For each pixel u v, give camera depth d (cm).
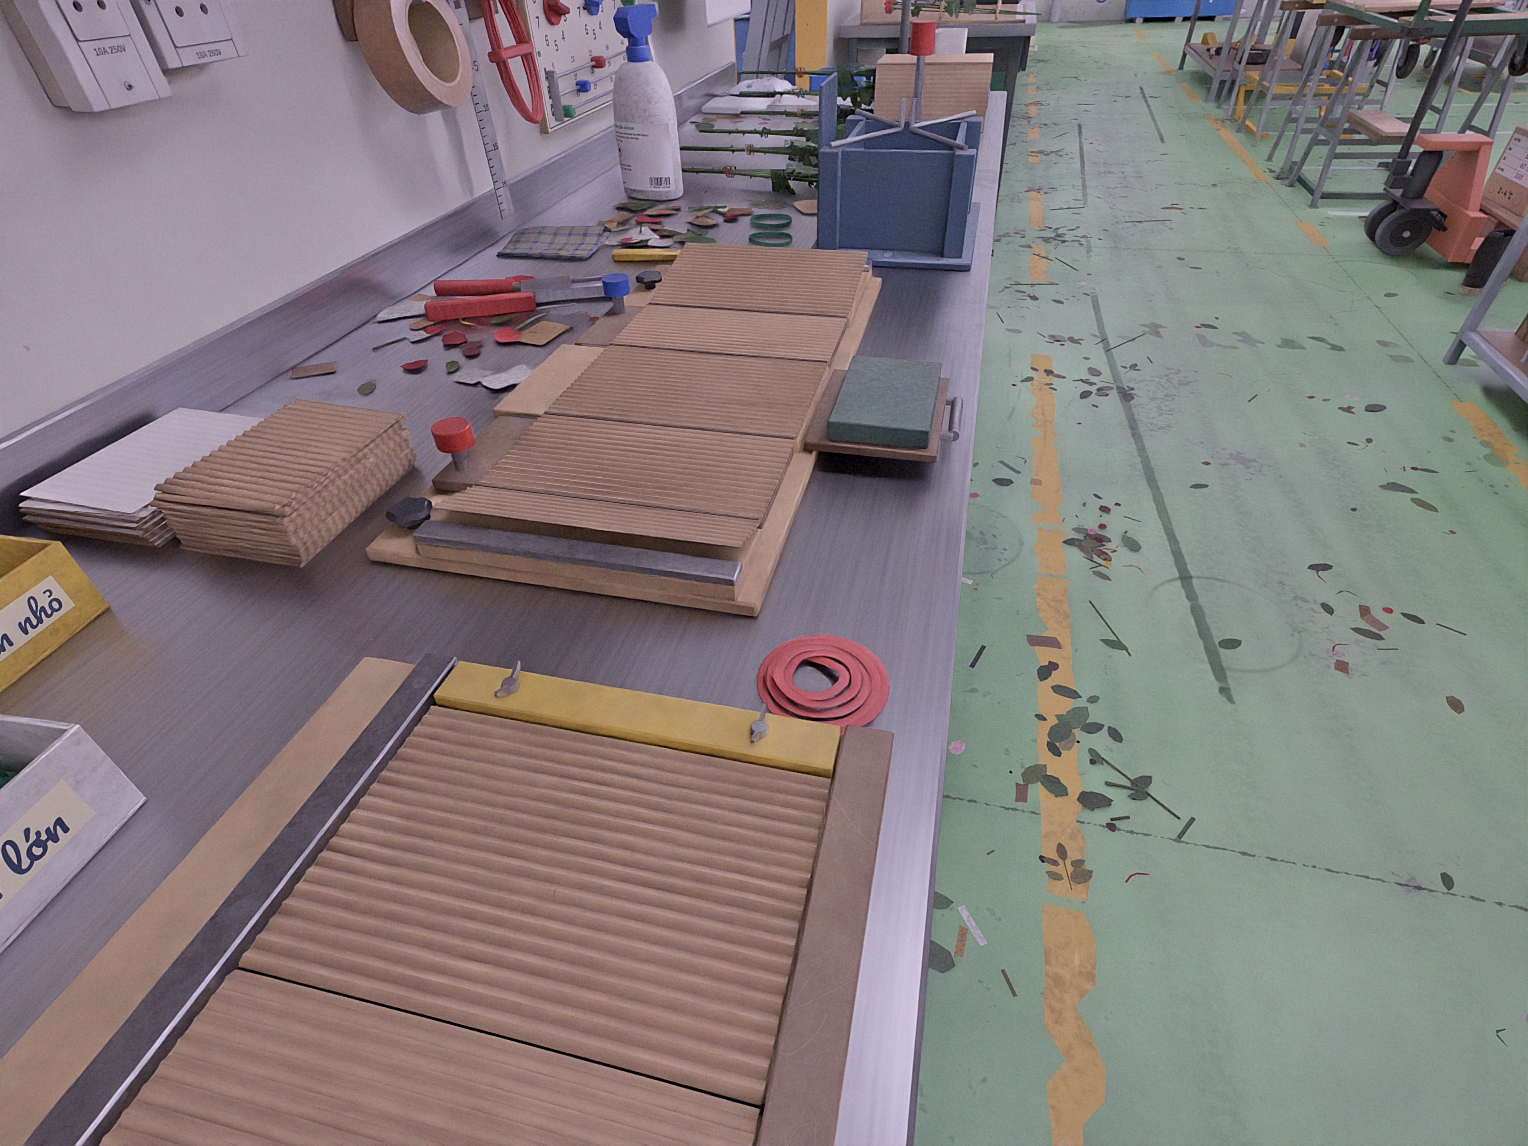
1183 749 145.3
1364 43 367.4
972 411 70.9
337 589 53.9
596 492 57.6
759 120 175.1
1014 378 262.5
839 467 64.3
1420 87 613.2
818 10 304.9
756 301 84.8
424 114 97.6
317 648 49.5
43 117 59.4
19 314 59.4
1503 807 135.0
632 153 123.6
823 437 63.5
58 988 34.1
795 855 35.6
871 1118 29.5
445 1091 28.8
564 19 122.5
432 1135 27.8
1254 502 204.4
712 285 87.8
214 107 71.7
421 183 98.5
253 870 35.1
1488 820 133.2
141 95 61.8
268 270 79.0
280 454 58.3
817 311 82.9
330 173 84.9
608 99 139.4
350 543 57.9
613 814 37.5
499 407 68.6
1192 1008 111.5
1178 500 206.0
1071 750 145.5
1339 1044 107.9
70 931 36.0
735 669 47.2
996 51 320.5
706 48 186.7
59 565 49.7
